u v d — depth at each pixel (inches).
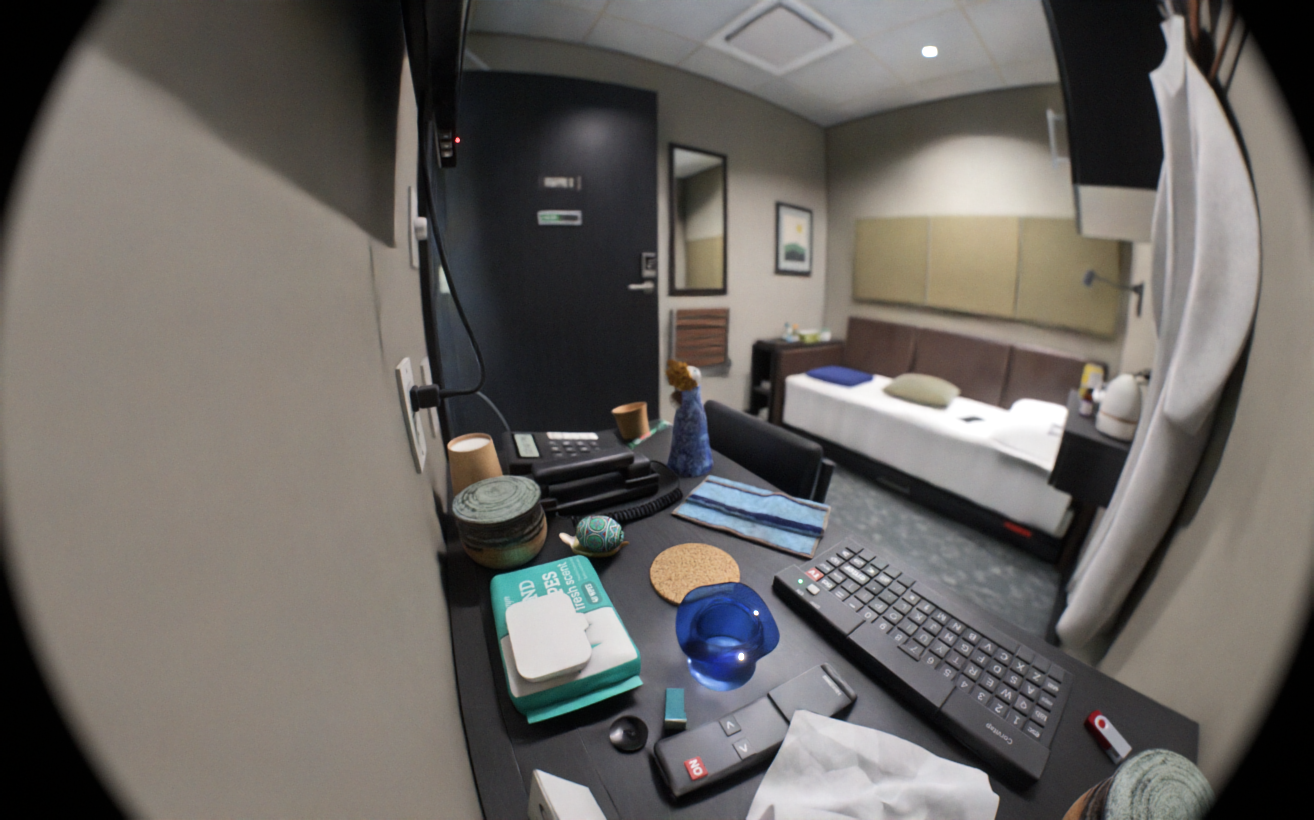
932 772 5.54
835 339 114.95
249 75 1.98
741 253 94.27
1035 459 42.90
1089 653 14.48
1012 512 46.33
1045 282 55.67
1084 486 20.55
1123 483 14.93
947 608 10.84
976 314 73.42
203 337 2.11
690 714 8.89
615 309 73.40
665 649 11.37
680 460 23.68
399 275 14.42
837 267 109.13
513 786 6.27
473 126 51.55
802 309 111.26
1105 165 14.67
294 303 4.41
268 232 3.39
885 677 8.90
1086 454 20.46
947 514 60.74
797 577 13.60
